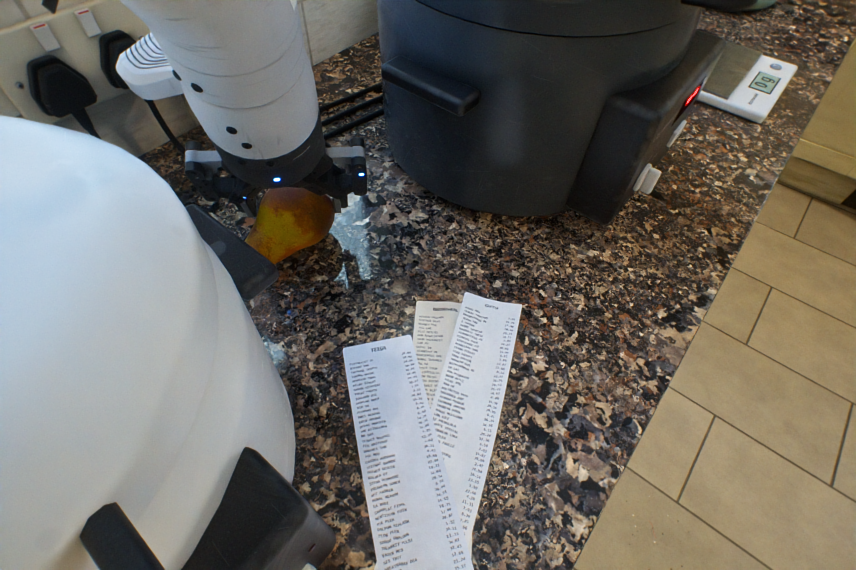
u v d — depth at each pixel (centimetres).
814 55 74.8
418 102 42.4
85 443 14.0
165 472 16.6
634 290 45.6
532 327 42.7
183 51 20.5
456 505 33.3
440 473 34.5
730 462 125.3
